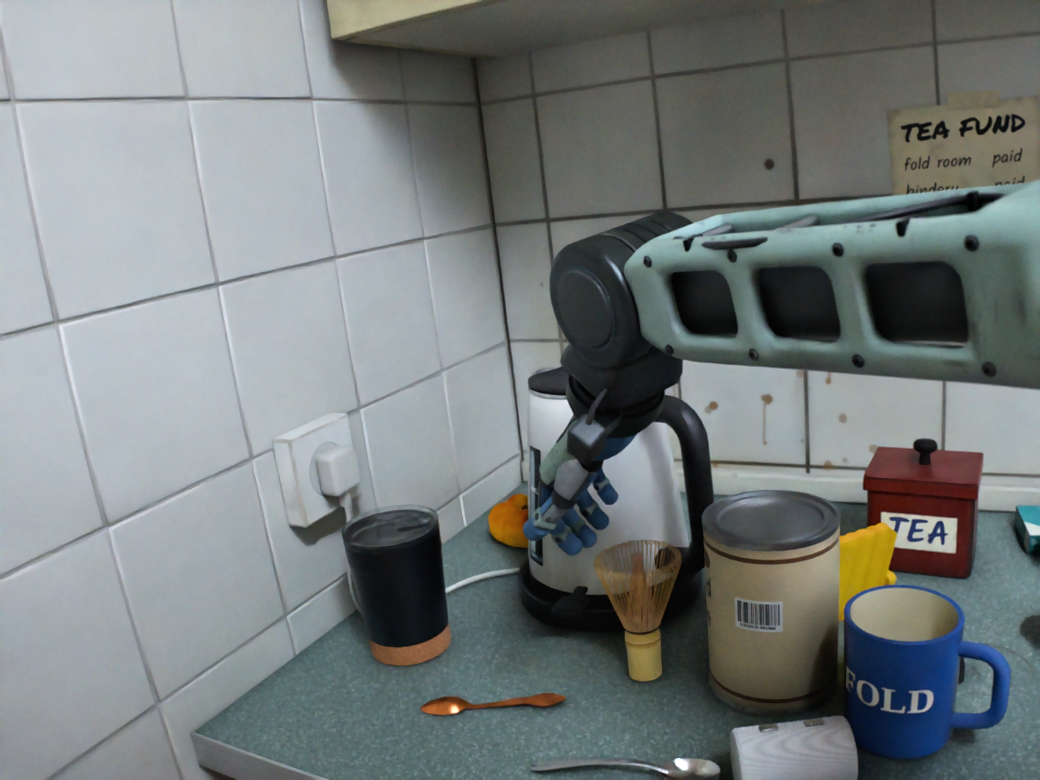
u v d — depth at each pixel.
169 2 0.620
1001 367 0.293
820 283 0.362
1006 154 0.780
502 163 1.045
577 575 0.750
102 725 0.584
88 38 0.560
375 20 0.732
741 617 0.588
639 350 0.480
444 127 0.969
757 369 0.968
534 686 0.676
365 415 0.857
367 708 0.669
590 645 0.727
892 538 0.684
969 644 0.508
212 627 0.681
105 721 0.586
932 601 0.557
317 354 0.792
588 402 0.545
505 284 1.092
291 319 0.759
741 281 0.387
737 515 0.626
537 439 0.757
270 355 0.737
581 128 0.985
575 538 0.656
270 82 0.723
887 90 0.817
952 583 0.740
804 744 0.501
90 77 0.564
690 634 0.724
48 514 0.549
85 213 0.568
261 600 0.731
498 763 0.585
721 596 0.598
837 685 0.620
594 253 0.467
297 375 0.768
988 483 0.872
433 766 0.589
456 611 0.815
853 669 0.537
